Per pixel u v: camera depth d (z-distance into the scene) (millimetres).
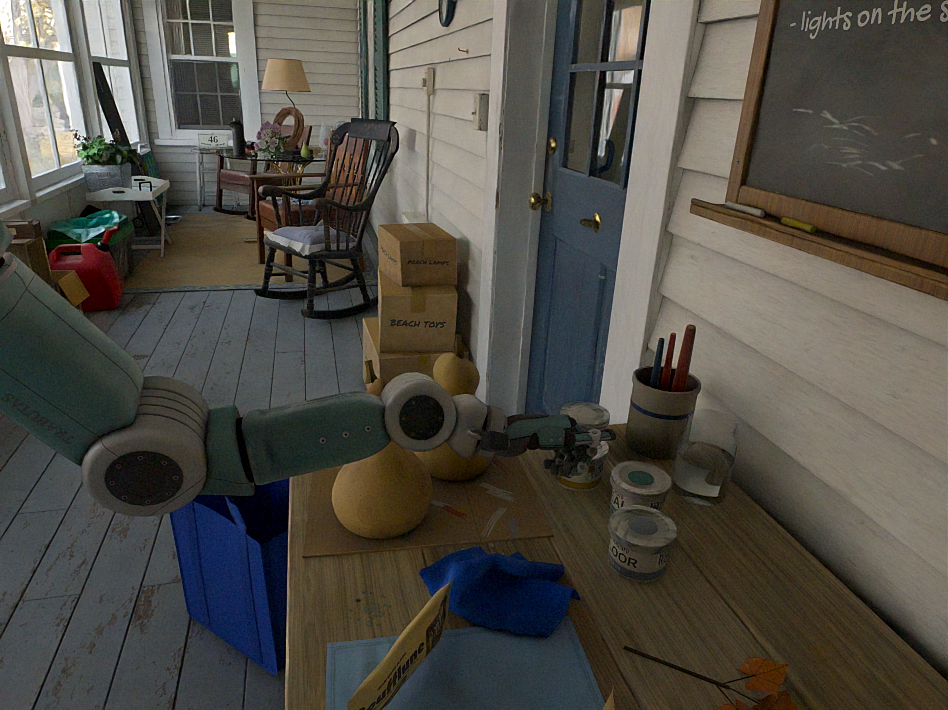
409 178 3821
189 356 3111
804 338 809
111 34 5568
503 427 528
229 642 1528
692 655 619
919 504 661
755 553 766
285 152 4971
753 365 914
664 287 1118
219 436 467
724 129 942
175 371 2955
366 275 4563
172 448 435
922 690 589
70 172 4393
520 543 765
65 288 3235
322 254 3450
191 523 1450
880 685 593
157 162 6616
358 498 716
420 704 555
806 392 817
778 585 715
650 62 1086
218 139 6617
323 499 822
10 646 1483
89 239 3801
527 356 2268
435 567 717
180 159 6653
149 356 3088
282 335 3425
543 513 816
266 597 1357
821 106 731
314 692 562
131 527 1908
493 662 601
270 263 3748
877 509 707
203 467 454
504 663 600
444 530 775
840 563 765
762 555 763
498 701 562
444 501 830
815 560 758
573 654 613
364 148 4315
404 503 722
